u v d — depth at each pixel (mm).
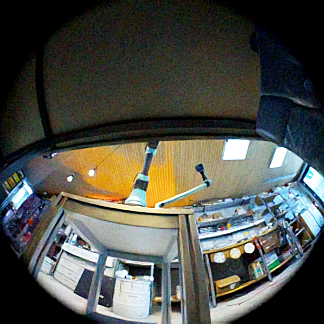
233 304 399
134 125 280
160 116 287
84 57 182
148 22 143
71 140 295
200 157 2104
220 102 260
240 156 2012
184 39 174
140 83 241
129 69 220
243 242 1196
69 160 2155
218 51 183
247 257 1261
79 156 2101
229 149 1941
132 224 212
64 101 244
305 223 967
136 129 285
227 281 799
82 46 160
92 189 2599
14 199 2377
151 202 2760
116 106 270
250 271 865
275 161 2058
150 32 163
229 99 253
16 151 323
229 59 191
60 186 2648
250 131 296
